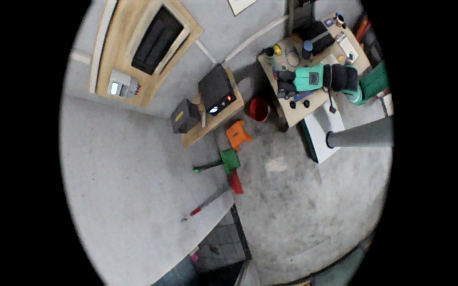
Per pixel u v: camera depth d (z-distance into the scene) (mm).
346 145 533
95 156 343
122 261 265
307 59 649
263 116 1514
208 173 1340
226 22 524
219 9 446
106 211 313
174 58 561
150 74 549
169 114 994
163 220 634
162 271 434
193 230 819
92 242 161
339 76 200
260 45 759
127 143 586
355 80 165
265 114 1502
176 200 809
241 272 1202
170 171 868
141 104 684
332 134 768
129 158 571
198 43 556
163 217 644
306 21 611
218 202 1288
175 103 915
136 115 716
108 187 375
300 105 676
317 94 615
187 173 1040
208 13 445
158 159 799
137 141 669
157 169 759
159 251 496
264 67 813
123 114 604
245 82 1121
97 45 203
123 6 199
